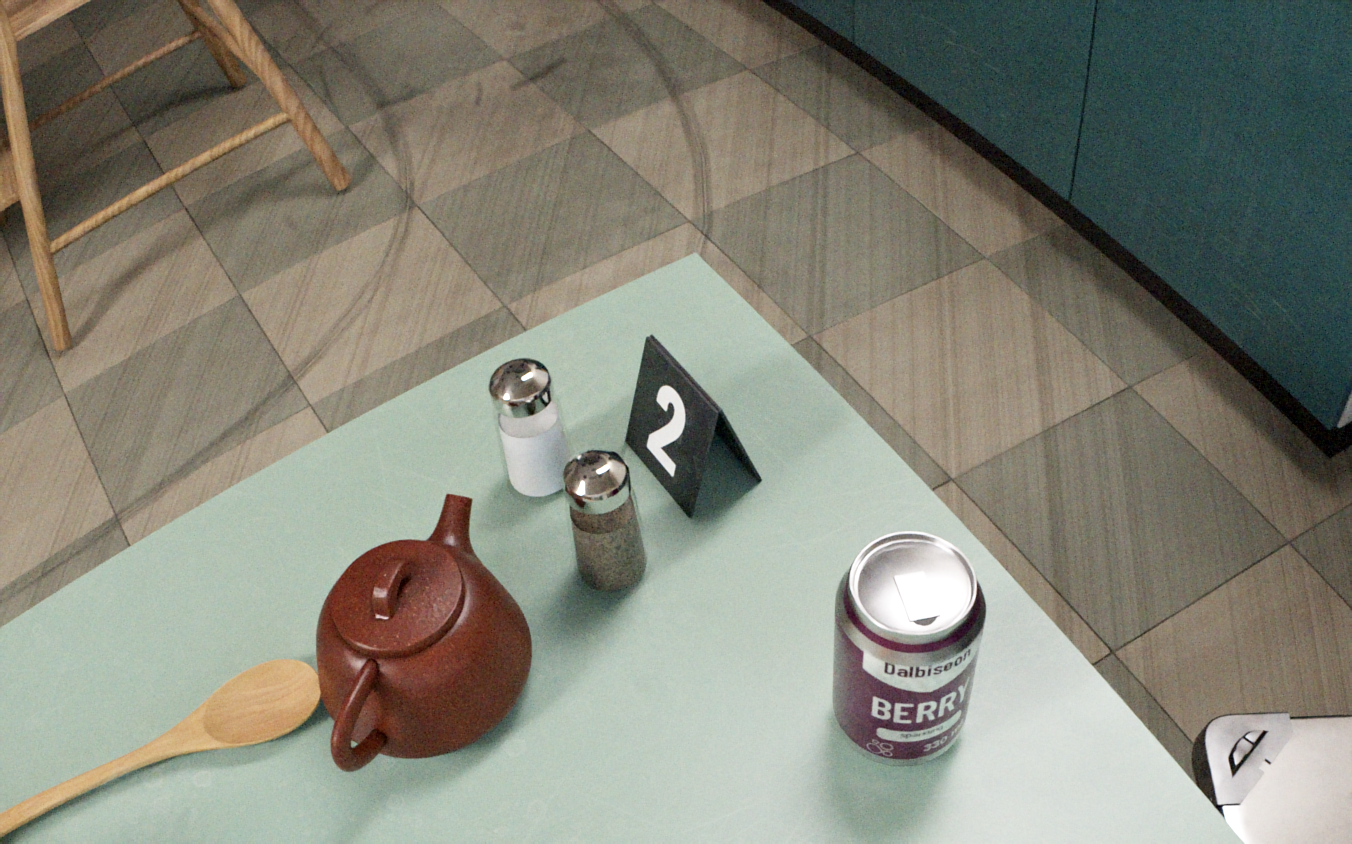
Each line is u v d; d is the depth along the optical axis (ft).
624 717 2.317
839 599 1.986
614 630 2.392
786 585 2.412
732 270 6.161
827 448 2.541
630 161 6.579
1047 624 2.350
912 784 2.234
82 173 7.052
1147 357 5.815
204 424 5.972
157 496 5.803
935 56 5.895
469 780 2.284
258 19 7.669
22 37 4.915
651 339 2.372
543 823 2.243
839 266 6.141
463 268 6.291
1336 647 5.126
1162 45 4.578
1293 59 4.032
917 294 6.034
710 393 2.616
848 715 2.150
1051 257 6.118
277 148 6.909
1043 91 5.403
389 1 7.580
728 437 2.440
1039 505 5.477
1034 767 2.235
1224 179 4.788
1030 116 5.597
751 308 2.714
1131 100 4.957
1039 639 2.338
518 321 6.103
